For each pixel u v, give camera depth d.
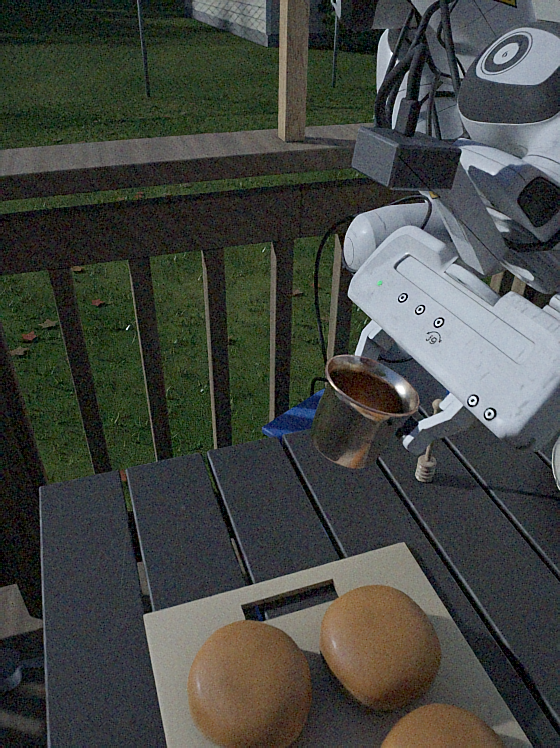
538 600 0.549
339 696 0.468
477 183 0.348
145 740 0.446
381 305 0.445
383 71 0.780
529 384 0.339
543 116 0.380
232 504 0.642
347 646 0.458
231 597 0.540
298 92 0.889
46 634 0.515
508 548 0.598
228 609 0.530
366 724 0.450
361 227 0.762
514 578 0.569
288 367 1.186
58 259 0.915
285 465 0.692
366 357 0.455
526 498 0.654
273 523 0.621
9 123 5.689
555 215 0.345
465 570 0.576
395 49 0.652
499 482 0.673
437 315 0.406
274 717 0.415
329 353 1.226
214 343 1.097
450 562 0.585
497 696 0.469
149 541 0.600
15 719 1.130
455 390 0.371
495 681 0.486
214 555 0.587
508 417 0.339
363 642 0.457
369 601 0.487
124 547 0.593
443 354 0.388
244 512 0.633
